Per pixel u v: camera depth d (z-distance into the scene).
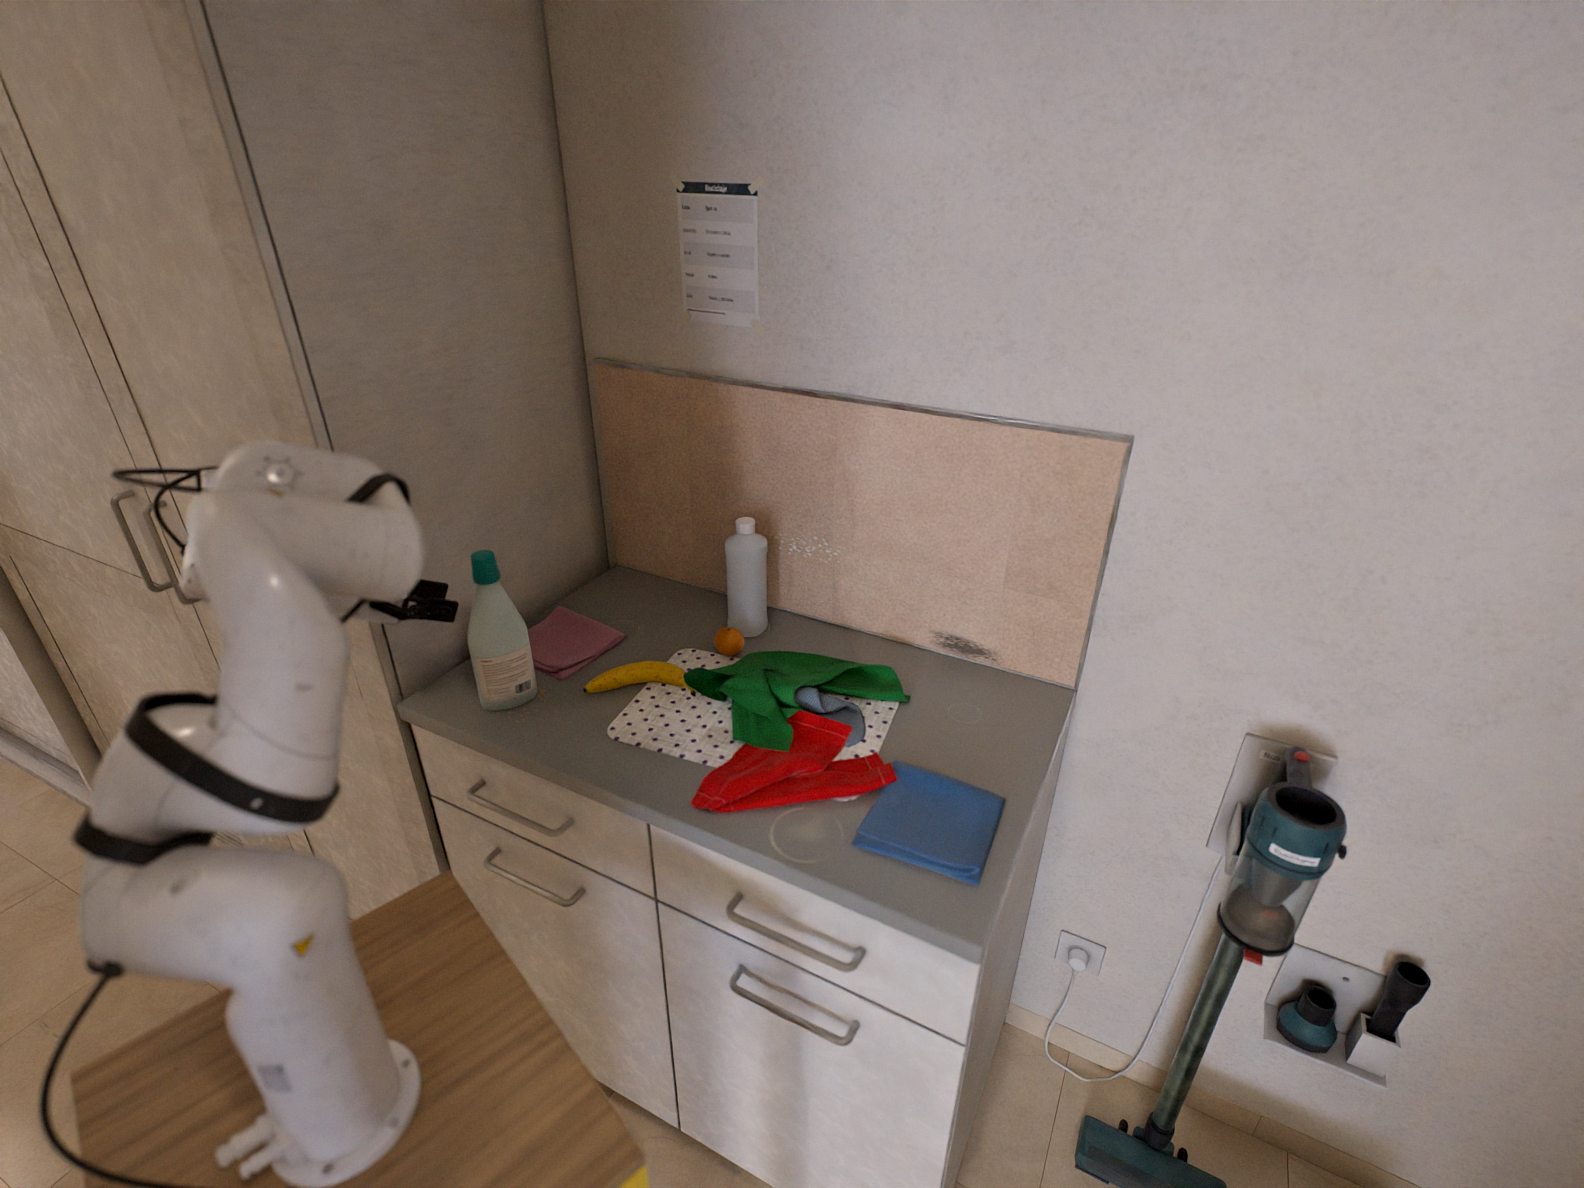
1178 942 1.477
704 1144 1.486
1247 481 1.095
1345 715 1.168
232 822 0.607
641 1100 1.532
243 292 1.036
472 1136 0.746
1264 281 0.992
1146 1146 1.526
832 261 1.230
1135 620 1.251
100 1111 0.767
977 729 1.243
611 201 1.363
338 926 0.645
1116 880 1.481
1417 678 1.104
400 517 0.728
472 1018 0.843
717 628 1.495
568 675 1.357
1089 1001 1.642
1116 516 1.190
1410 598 1.066
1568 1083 1.253
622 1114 1.615
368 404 1.160
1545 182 0.849
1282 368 1.021
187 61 0.905
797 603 1.532
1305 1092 1.489
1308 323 0.990
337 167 1.047
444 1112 0.764
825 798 1.098
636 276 1.403
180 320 1.131
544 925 1.412
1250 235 0.979
